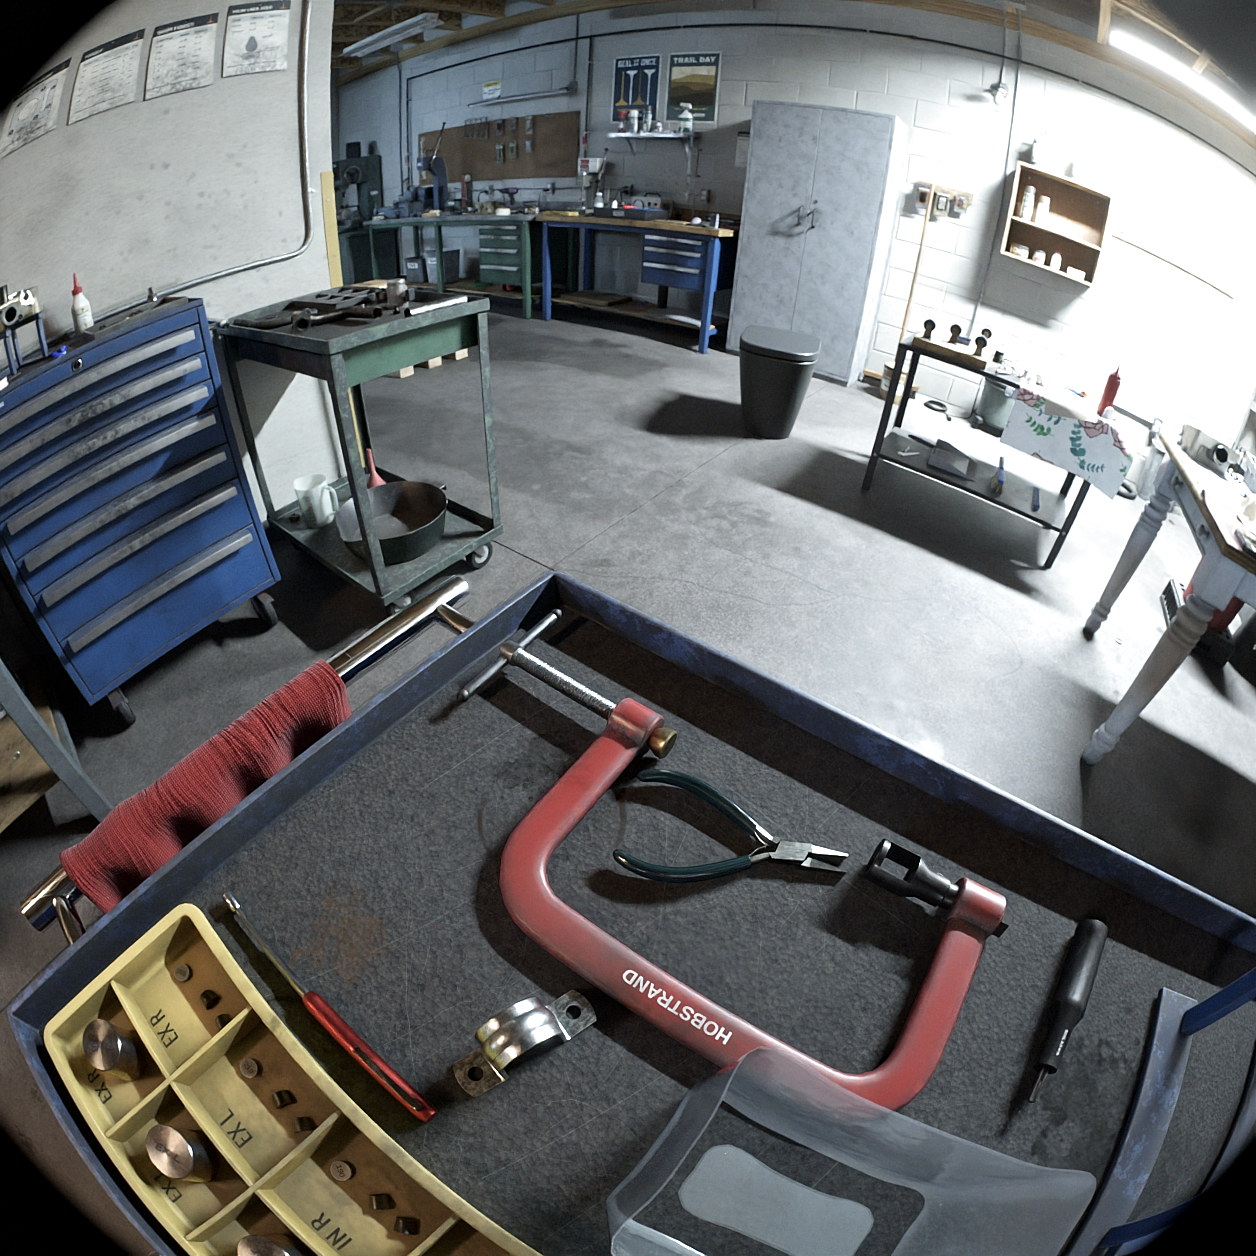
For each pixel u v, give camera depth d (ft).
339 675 1.207
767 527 6.885
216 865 0.875
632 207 11.807
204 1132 0.478
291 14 2.947
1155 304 7.659
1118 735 3.980
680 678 1.331
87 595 3.279
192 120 3.020
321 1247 0.399
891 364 10.928
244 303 4.598
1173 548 7.770
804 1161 0.598
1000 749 4.446
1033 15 5.258
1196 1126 0.425
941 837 1.027
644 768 1.140
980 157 8.258
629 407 9.638
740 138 10.805
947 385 11.539
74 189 2.456
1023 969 0.804
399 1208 0.500
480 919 0.883
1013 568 6.650
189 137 3.116
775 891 0.948
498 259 14.093
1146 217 6.763
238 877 0.872
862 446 9.120
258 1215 0.423
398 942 0.835
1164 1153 0.417
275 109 3.623
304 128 3.969
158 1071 0.555
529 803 1.063
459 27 11.840
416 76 13.635
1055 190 7.713
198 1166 0.423
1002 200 8.519
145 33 1.828
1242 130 3.351
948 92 7.723
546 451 8.147
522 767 1.124
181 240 3.694
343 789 1.046
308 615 5.272
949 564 6.580
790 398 8.252
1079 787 4.114
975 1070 0.677
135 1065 0.529
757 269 11.208
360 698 4.549
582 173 12.577
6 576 3.448
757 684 1.252
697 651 1.309
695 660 1.329
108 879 0.795
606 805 1.071
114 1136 0.401
